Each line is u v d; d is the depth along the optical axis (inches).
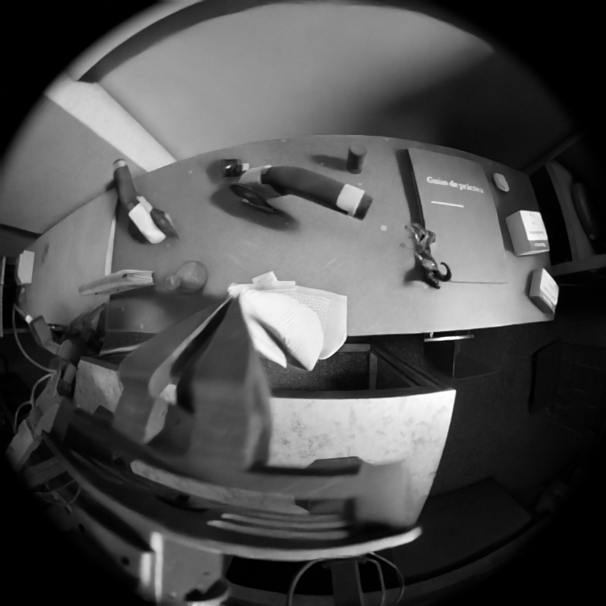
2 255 22.57
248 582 25.79
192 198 16.07
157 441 2.12
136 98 10.00
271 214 15.33
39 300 19.32
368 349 39.69
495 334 31.05
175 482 15.83
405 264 14.32
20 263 18.03
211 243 15.73
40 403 6.01
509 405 40.03
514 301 13.19
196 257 15.82
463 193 13.08
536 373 36.27
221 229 15.68
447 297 13.94
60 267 18.40
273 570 32.53
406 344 44.18
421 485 13.57
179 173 16.37
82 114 6.41
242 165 14.46
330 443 14.57
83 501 22.95
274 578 29.08
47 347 7.46
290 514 2.44
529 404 38.30
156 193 16.56
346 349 40.09
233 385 2.33
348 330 14.60
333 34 7.21
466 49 4.92
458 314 13.81
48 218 16.87
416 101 12.98
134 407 2.28
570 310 37.29
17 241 22.12
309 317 10.82
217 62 9.18
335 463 14.13
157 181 16.63
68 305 17.84
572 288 29.44
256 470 1.98
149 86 9.32
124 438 1.97
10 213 9.53
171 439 2.58
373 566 30.69
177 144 18.62
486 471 39.44
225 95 13.17
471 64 6.19
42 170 8.36
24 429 4.25
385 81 11.44
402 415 14.12
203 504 2.09
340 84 12.58
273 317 6.91
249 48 8.35
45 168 8.46
